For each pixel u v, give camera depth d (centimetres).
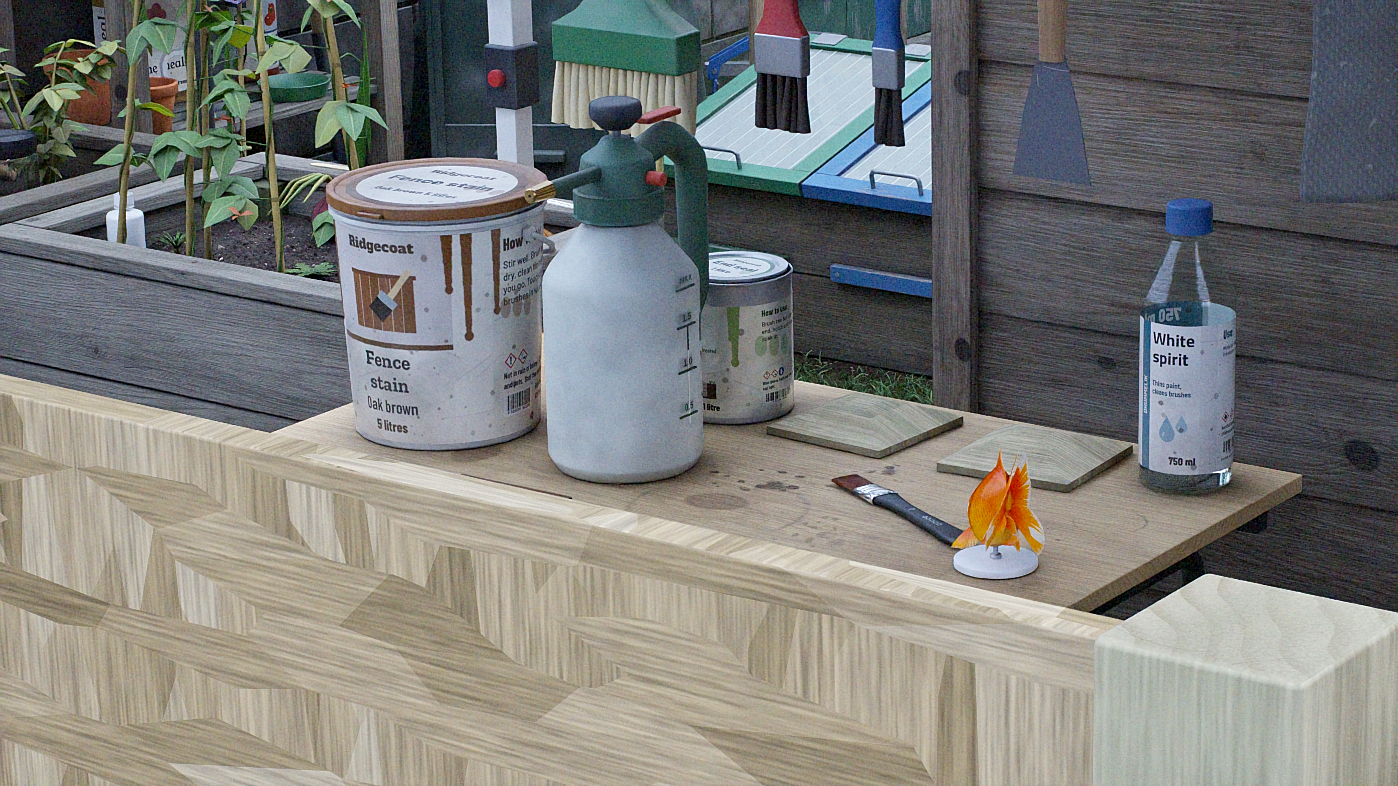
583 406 293.2
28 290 481.3
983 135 332.5
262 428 460.8
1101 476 294.2
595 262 290.9
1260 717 66.8
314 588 87.9
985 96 331.3
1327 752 67.5
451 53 604.7
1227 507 286.0
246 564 89.1
